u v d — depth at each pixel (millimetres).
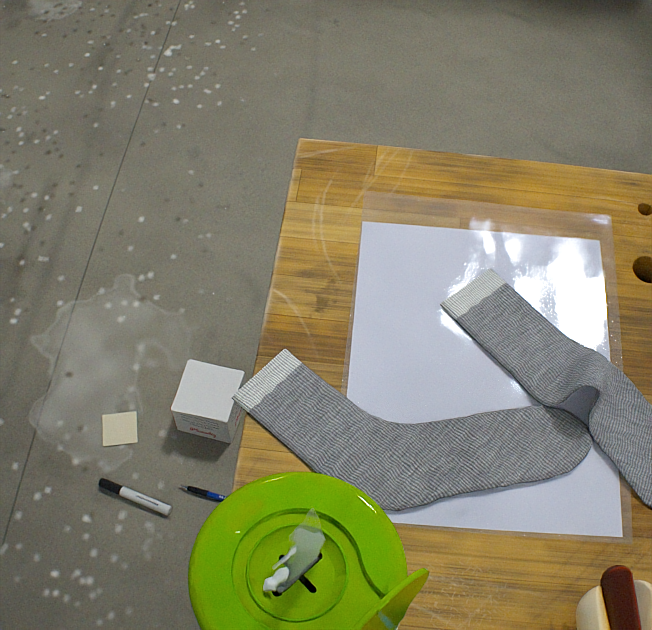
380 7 2206
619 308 758
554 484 670
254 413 698
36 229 1811
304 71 2071
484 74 2073
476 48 2124
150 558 1439
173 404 1501
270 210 1840
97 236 1801
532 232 802
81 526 1467
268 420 695
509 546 643
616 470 676
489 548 642
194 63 2086
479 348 735
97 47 2121
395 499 657
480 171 841
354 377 720
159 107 2004
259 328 1684
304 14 2188
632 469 670
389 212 812
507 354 726
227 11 2194
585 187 832
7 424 1568
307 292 764
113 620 1381
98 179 1885
